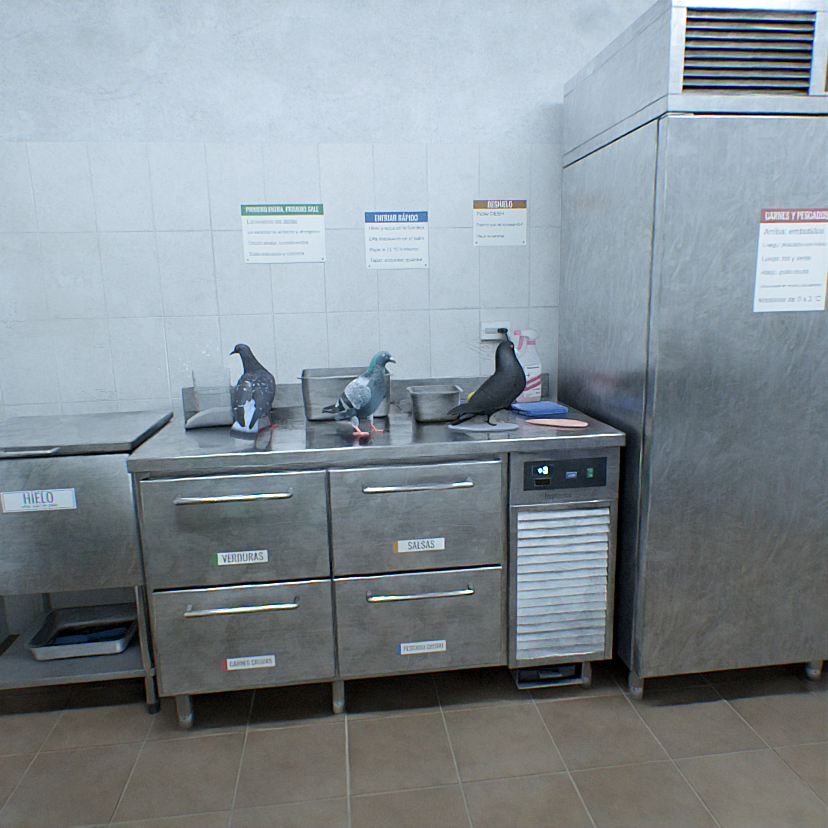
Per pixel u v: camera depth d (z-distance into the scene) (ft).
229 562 5.855
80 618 7.449
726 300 5.654
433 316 8.174
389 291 8.048
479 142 7.857
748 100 5.368
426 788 5.572
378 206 7.841
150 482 5.632
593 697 6.751
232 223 7.670
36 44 7.084
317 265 7.882
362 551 5.995
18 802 5.523
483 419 6.892
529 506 6.202
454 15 7.553
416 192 7.864
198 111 7.409
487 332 8.212
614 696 6.759
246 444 6.003
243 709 6.686
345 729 6.358
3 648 7.967
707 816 5.210
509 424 6.505
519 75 7.768
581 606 6.508
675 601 6.163
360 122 7.646
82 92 7.227
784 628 6.374
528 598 6.394
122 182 7.440
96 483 6.106
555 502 6.228
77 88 7.213
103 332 7.721
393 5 7.452
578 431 6.220
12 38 7.045
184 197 7.551
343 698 6.559
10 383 7.701
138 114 7.338
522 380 6.252
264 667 6.092
